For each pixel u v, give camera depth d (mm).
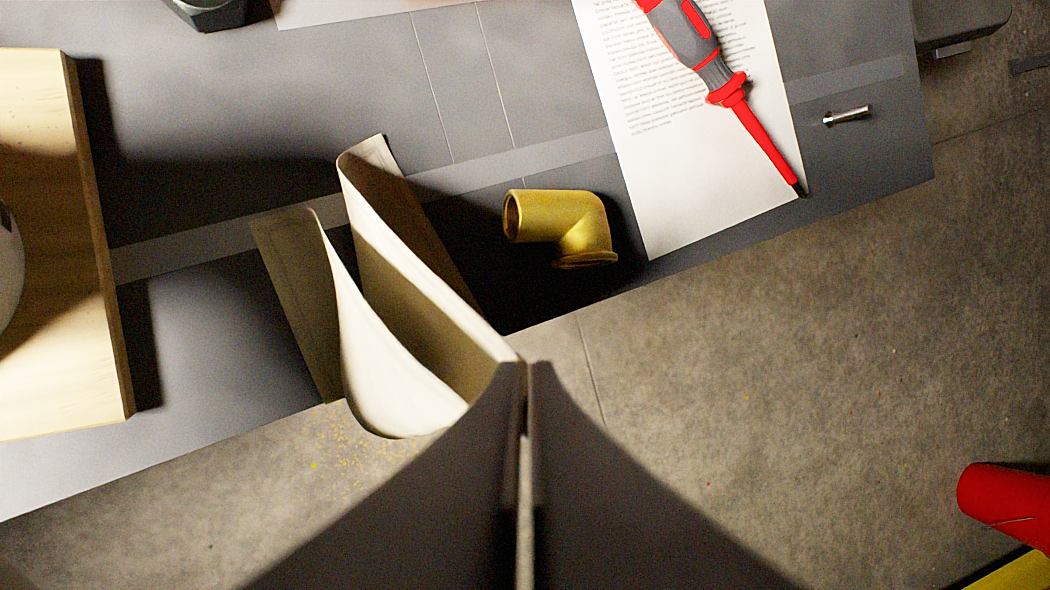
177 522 1097
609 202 385
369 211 235
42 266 261
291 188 313
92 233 267
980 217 1929
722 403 1567
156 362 293
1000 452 2039
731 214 423
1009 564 1914
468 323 157
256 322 310
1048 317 2102
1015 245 2007
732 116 418
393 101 330
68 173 262
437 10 336
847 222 1704
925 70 1792
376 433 297
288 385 317
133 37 283
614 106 382
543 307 372
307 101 313
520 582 1371
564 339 1379
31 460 277
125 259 286
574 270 378
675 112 400
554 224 336
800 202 448
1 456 272
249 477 1139
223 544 1128
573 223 340
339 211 322
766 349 1614
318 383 319
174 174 292
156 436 295
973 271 1931
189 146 294
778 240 1609
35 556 1017
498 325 361
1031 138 2009
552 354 1370
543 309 372
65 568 1035
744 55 419
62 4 272
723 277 1545
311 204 316
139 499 1072
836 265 1697
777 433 1646
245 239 305
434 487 51
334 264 241
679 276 1493
